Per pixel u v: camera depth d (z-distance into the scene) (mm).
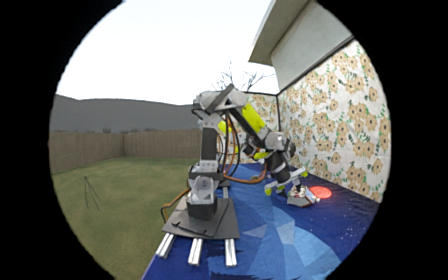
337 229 80
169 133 5459
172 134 5470
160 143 5451
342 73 185
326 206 206
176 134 5483
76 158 1379
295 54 740
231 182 605
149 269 59
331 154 389
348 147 255
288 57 886
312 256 59
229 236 188
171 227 204
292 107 793
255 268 94
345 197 176
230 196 441
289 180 280
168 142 5476
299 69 786
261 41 1010
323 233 106
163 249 126
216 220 244
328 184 346
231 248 153
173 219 231
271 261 102
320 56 414
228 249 150
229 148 1086
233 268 103
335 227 93
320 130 487
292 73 931
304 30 377
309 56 552
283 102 935
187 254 139
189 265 106
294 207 283
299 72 805
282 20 473
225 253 149
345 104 243
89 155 2330
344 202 156
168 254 125
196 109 243
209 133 249
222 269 102
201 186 242
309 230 149
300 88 626
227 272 93
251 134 308
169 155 5507
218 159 578
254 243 172
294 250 108
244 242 181
